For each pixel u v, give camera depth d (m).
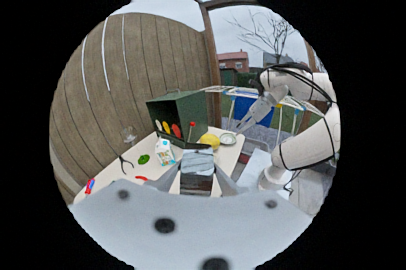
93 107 0.275
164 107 0.546
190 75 0.845
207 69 1.059
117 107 0.408
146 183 0.050
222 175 0.088
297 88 0.110
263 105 0.237
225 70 7.683
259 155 0.487
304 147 0.091
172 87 0.718
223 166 0.322
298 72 0.081
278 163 0.172
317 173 0.381
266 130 1.595
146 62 0.451
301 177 0.549
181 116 0.334
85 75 0.161
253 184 0.347
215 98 1.257
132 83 0.438
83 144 0.248
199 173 0.120
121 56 0.294
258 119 0.271
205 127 0.507
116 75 0.330
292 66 0.087
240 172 0.980
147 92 0.552
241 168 1.025
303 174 0.558
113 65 0.284
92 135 0.299
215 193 0.239
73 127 0.179
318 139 0.055
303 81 0.078
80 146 0.230
